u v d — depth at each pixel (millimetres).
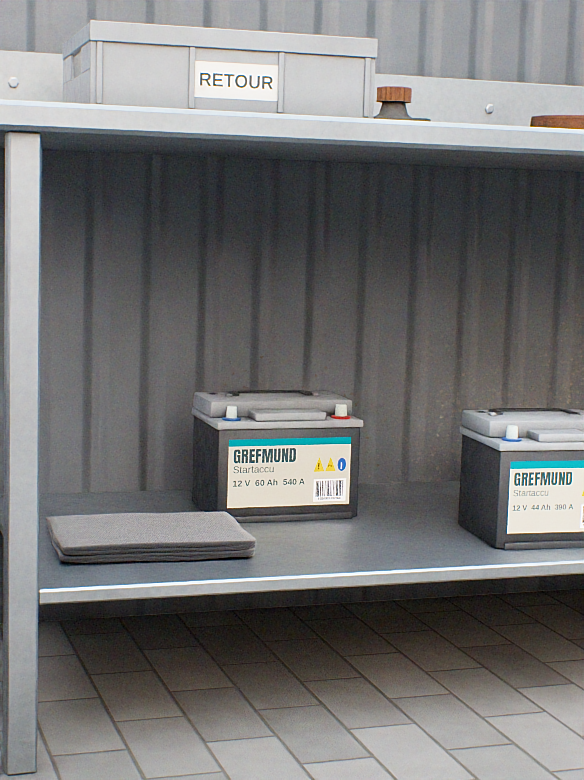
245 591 1904
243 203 2514
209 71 1940
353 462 2284
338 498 2284
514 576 2029
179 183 2474
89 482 2494
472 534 2206
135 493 2439
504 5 2617
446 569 1994
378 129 1845
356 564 1998
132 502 2365
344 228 2578
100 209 2437
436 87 2544
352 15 2530
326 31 2519
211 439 2249
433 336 2660
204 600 2588
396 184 2598
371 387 2635
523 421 2144
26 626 1808
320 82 1985
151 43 1911
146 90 1920
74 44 2041
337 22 2523
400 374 2649
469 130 1885
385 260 2610
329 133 1826
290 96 1976
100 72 1898
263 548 2075
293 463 2252
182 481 2546
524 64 2645
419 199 2615
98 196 2433
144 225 2464
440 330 2663
